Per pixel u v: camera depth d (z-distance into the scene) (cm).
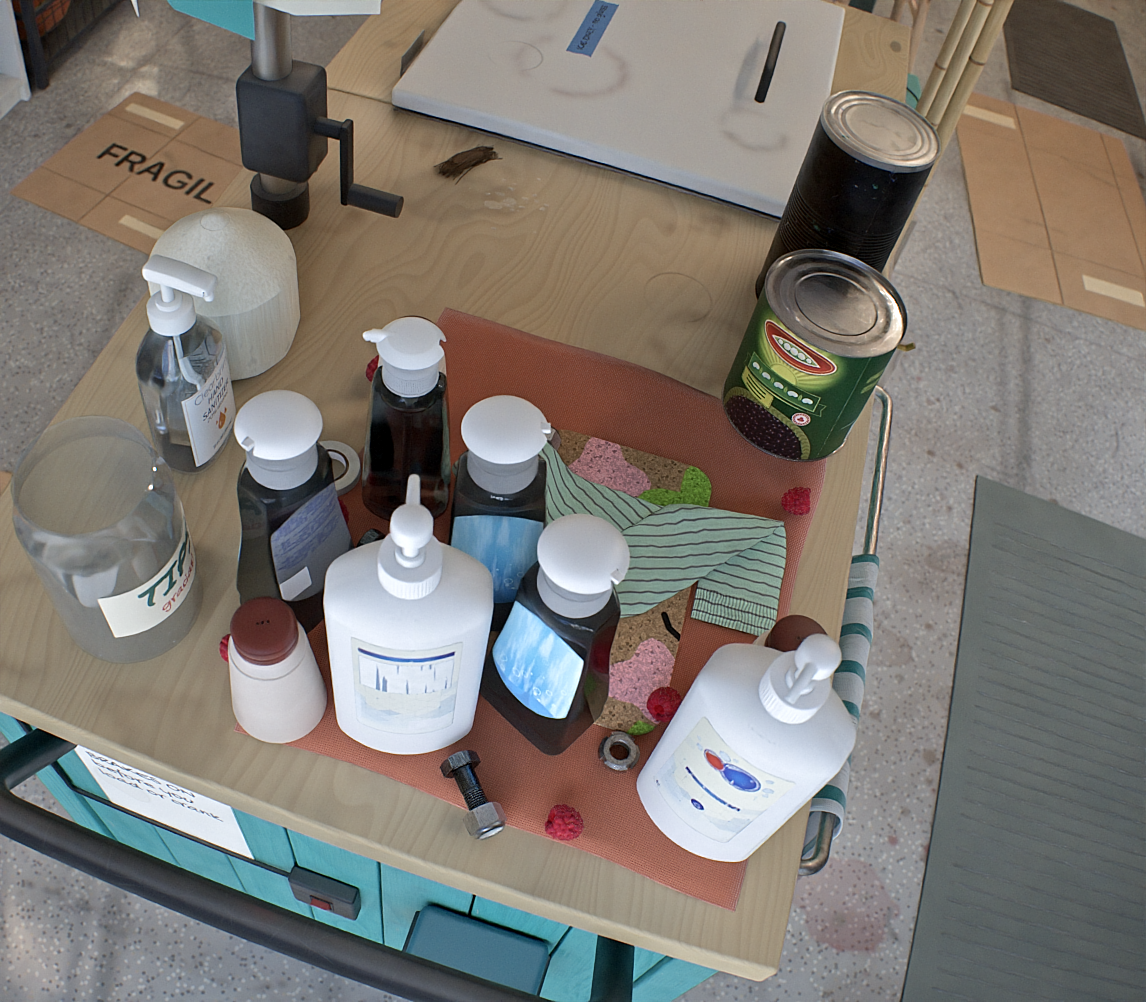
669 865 65.2
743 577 77.9
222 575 72.8
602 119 103.7
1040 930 156.1
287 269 77.8
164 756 64.9
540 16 113.8
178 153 233.1
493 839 64.9
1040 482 211.0
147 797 83.4
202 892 61.0
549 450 78.7
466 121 103.1
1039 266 251.7
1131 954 154.7
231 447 79.0
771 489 83.2
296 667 60.9
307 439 56.9
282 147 84.5
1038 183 273.5
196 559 73.2
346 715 63.9
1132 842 166.5
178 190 225.9
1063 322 241.6
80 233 215.8
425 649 54.3
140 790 82.2
